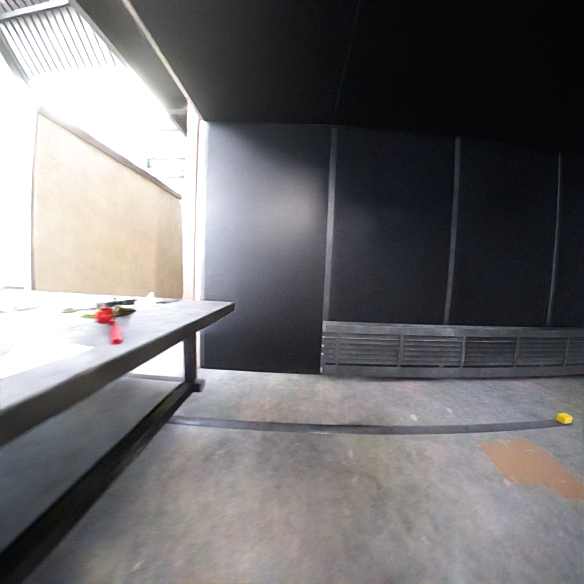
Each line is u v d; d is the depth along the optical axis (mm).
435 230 1406
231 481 674
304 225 1410
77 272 1759
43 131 1390
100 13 1279
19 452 467
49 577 358
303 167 1383
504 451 795
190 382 913
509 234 1403
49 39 2855
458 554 463
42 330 467
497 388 1316
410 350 1387
